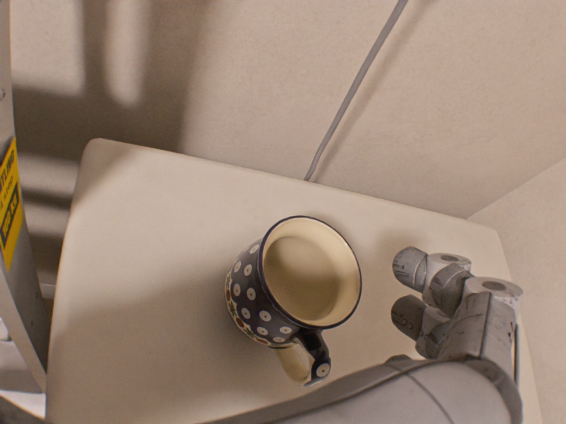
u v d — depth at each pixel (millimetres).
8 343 481
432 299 183
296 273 319
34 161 448
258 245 259
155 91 371
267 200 368
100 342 244
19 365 478
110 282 266
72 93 356
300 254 307
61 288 250
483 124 446
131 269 278
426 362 76
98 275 264
